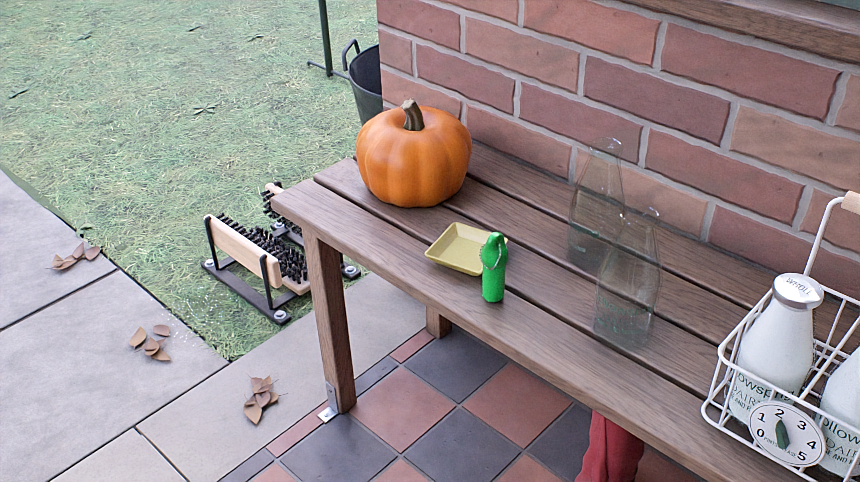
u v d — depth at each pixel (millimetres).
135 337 1618
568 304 991
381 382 1496
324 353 1361
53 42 2886
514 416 1422
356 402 1451
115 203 2026
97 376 1541
